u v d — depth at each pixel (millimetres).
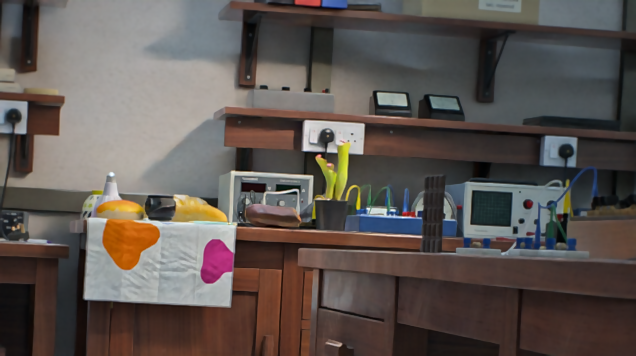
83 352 4773
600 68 5118
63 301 4859
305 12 4660
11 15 4781
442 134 4802
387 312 2431
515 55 5065
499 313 1919
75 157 4839
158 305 4218
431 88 5023
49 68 4810
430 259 2112
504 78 5063
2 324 4757
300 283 4273
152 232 4164
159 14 4859
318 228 4344
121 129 4859
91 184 4853
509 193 4629
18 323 4765
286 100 4741
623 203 2767
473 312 2022
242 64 4886
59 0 4634
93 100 4839
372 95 4836
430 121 4746
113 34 4838
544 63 5084
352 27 4888
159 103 4875
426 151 4796
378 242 4278
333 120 4695
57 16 4805
